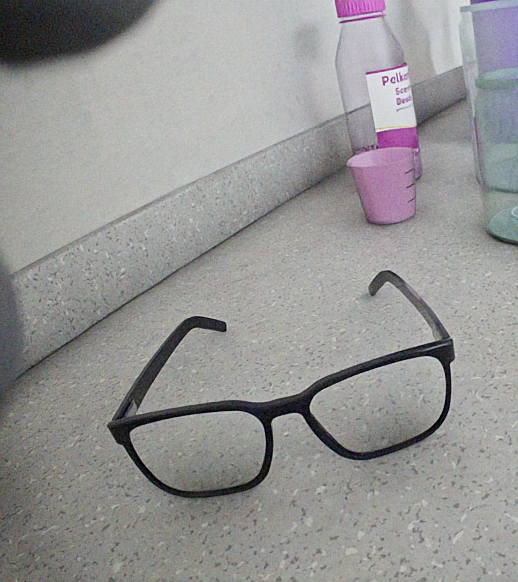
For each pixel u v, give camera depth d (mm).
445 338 207
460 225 425
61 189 350
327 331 309
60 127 344
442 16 955
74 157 357
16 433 258
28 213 329
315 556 174
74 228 363
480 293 322
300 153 575
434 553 169
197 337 326
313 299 348
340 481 204
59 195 349
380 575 164
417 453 212
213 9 464
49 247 346
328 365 278
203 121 469
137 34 393
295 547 178
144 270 402
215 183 465
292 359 288
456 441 215
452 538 173
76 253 347
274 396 260
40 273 323
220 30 475
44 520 200
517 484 190
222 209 476
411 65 851
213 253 458
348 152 663
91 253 358
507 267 347
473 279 339
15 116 313
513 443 208
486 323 291
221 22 475
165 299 386
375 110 501
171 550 182
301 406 192
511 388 239
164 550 182
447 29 980
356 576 165
